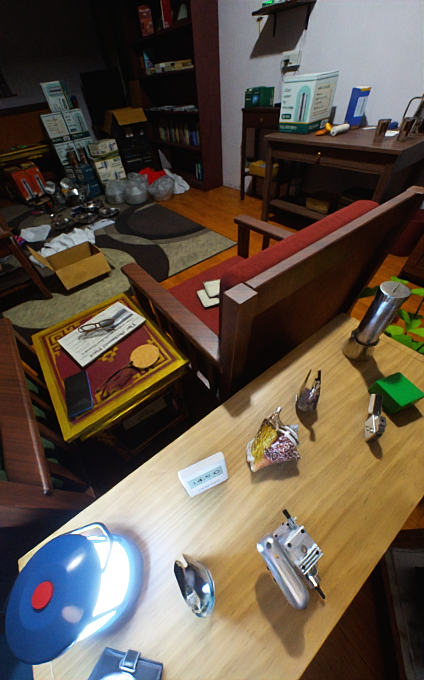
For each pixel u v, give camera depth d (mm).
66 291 2026
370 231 599
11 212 3568
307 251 504
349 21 1679
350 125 1800
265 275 462
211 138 2974
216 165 3216
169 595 330
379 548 341
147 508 400
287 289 513
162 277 2022
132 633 311
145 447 1025
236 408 500
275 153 2006
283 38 2029
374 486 389
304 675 663
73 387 735
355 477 400
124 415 794
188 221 2725
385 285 435
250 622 307
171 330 964
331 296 797
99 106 4291
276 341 744
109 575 265
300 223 2439
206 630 307
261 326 595
